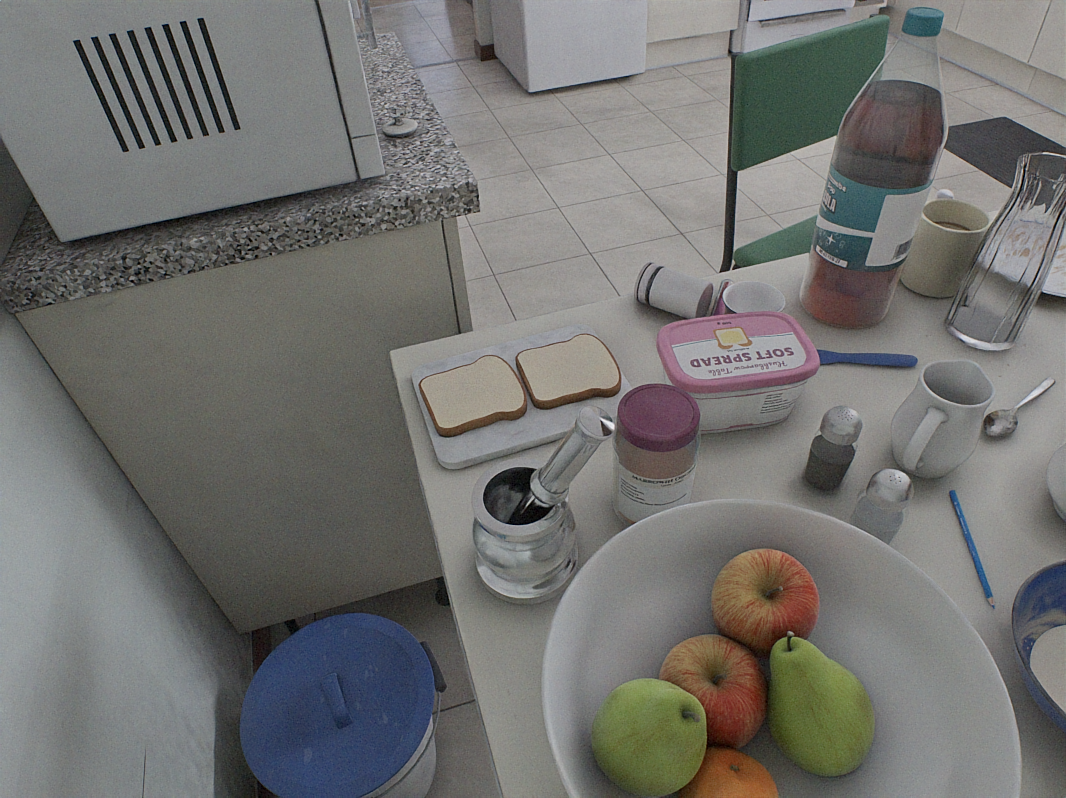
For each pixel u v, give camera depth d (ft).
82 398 2.774
